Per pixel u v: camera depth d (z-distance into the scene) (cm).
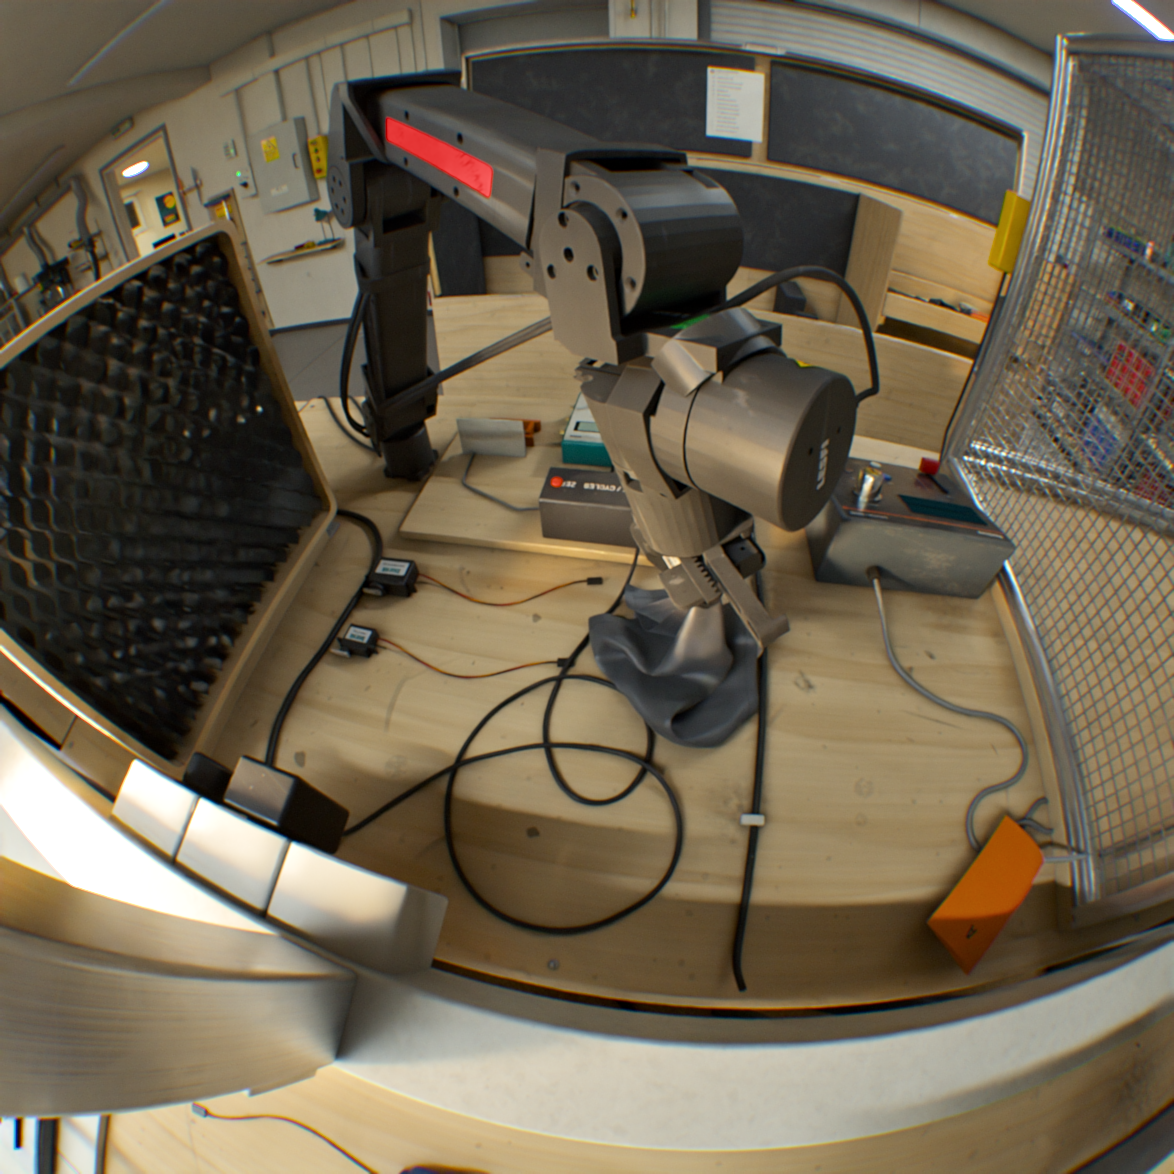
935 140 107.1
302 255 281.8
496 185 17.5
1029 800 29.1
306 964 13.8
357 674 41.6
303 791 24.0
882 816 31.1
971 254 132.0
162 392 26.7
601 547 48.2
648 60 116.7
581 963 26.6
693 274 16.2
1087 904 19.0
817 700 38.1
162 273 23.0
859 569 43.4
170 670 30.0
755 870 29.9
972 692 36.8
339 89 18.0
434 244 144.6
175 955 7.8
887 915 26.1
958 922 22.0
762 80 113.2
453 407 69.9
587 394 20.6
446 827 32.7
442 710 39.3
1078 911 19.6
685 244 14.9
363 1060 13.4
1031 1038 9.9
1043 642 34.9
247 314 32.0
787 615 43.9
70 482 20.4
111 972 5.2
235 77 164.0
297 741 37.3
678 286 16.3
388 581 45.8
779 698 38.6
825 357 143.1
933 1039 11.9
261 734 37.6
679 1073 13.2
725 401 16.0
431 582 48.2
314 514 48.3
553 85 129.2
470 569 49.1
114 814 20.3
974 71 114.4
